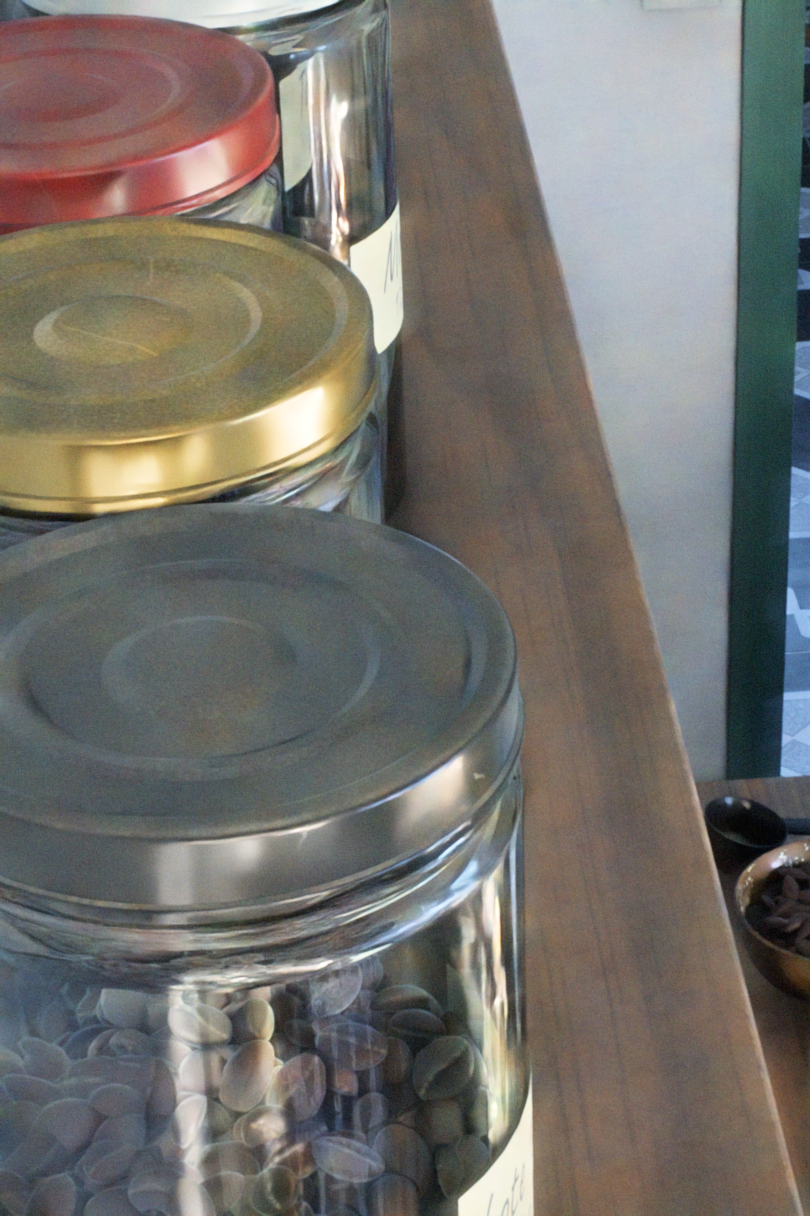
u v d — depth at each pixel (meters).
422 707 0.440
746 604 3.238
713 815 2.114
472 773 0.432
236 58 0.666
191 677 0.447
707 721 3.317
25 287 0.569
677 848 0.688
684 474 3.161
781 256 3.036
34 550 0.480
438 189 1.016
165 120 0.638
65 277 0.573
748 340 3.081
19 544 0.481
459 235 0.983
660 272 3.044
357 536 0.481
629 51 2.924
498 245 0.976
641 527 3.190
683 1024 0.634
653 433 3.135
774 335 3.080
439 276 0.957
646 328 3.074
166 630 0.459
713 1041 0.629
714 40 2.923
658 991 0.644
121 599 0.470
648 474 3.159
